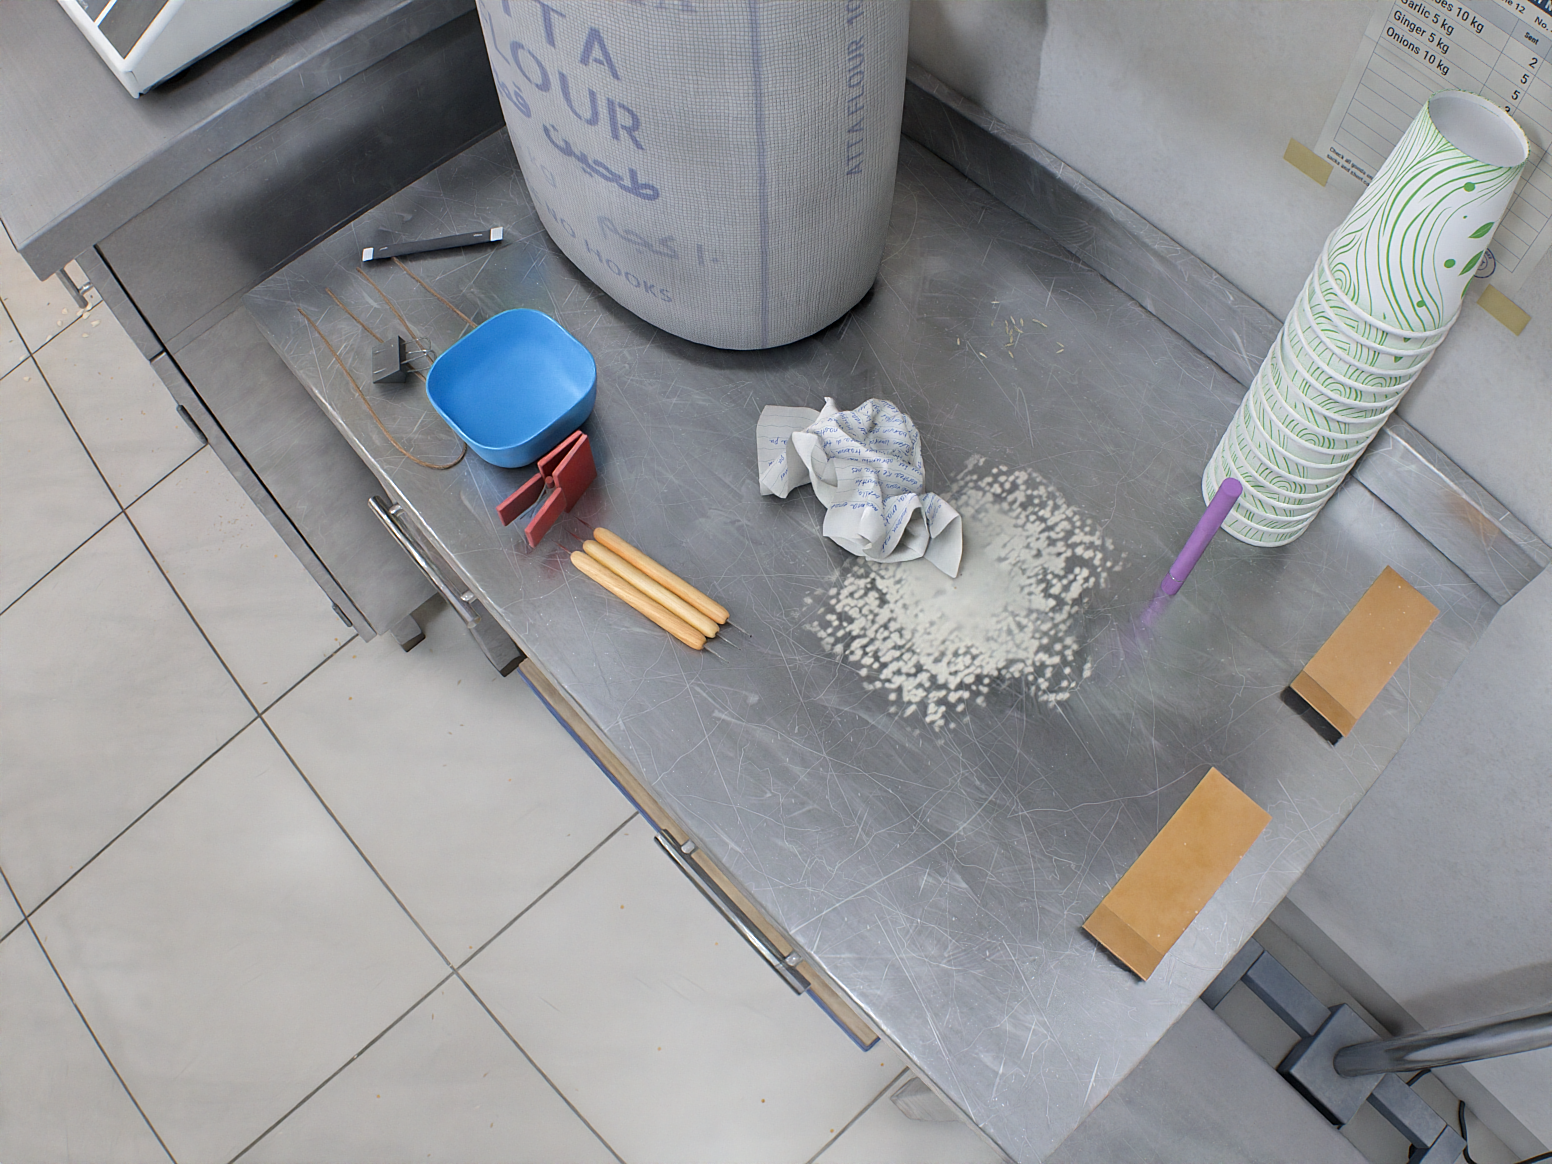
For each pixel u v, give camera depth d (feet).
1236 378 2.568
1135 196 2.543
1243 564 2.355
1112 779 2.146
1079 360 2.595
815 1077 4.125
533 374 2.546
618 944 4.356
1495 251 1.862
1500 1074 3.612
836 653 2.266
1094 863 2.071
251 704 4.795
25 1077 3.985
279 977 4.254
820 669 2.251
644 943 4.359
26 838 4.474
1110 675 2.243
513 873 4.480
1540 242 1.769
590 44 1.875
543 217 2.653
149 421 5.498
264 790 4.617
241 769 4.657
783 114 1.919
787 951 3.911
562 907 4.420
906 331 2.628
